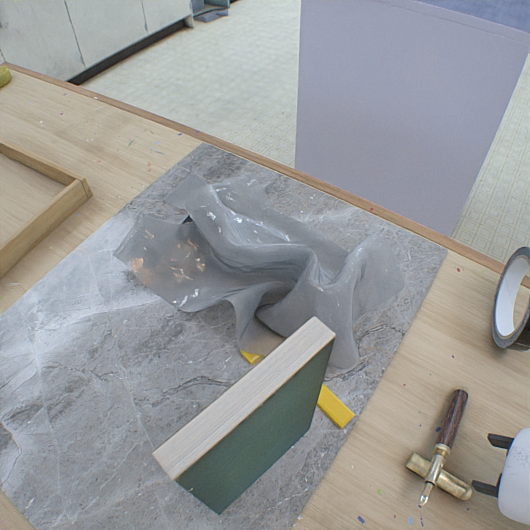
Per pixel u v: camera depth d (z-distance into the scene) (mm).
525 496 252
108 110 697
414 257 479
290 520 319
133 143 633
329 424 367
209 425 193
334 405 368
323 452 352
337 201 538
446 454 327
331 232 506
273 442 283
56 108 714
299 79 1122
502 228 1653
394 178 1190
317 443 357
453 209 1147
